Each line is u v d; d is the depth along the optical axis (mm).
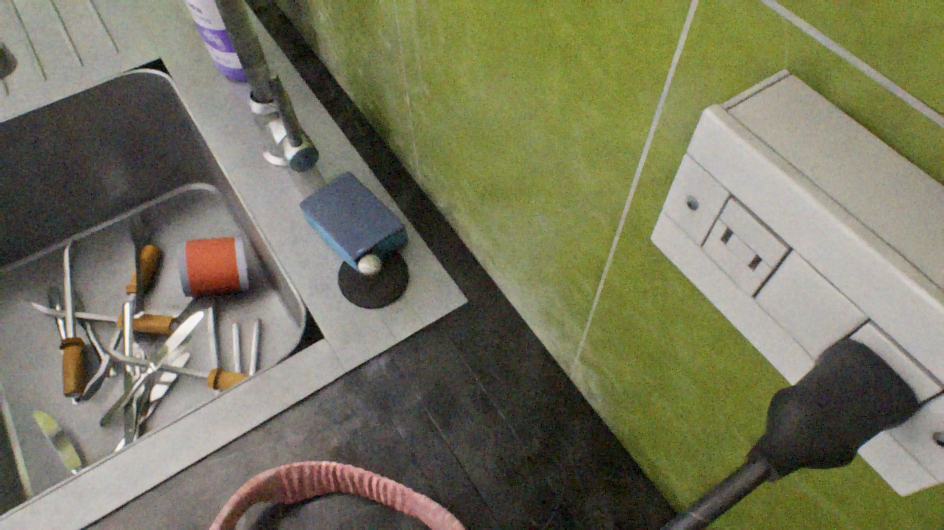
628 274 353
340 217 576
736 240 203
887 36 167
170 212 853
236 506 429
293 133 560
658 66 248
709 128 189
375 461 493
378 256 574
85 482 483
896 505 255
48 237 811
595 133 311
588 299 416
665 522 469
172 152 825
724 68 220
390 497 456
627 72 266
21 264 810
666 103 255
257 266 807
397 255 581
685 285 309
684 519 169
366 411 514
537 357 539
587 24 274
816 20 182
